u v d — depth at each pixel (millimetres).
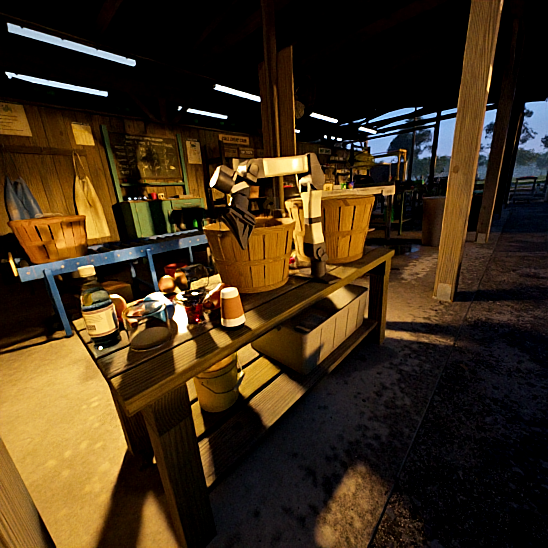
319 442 949
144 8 3949
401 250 3601
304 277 1061
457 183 1765
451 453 879
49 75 3201
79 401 1230
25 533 252
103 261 1960
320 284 970
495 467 827
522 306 1833
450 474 816
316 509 751
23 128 3093
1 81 3001
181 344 644
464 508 729
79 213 3541
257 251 867
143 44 4594
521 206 7798
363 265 1167
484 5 1470
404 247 3759
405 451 896
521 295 2003
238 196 758
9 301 2661
